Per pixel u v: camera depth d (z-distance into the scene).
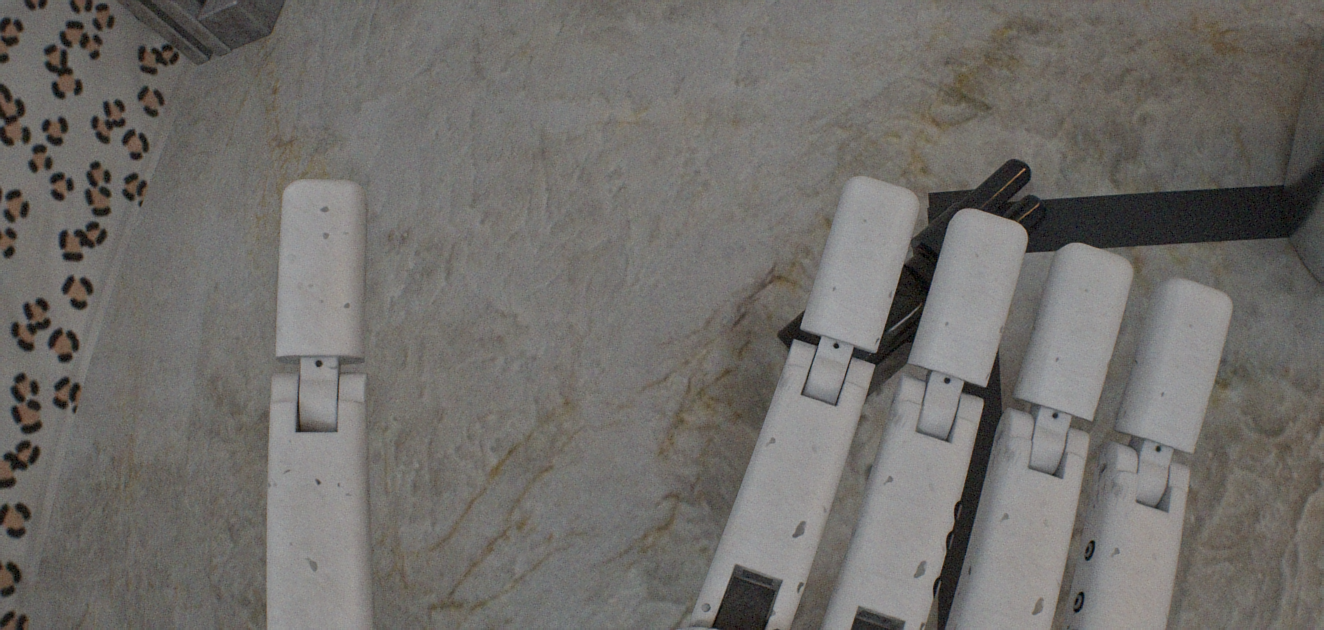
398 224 0.361
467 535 0.286
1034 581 0.114
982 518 0.125
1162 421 0.120
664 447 0.272
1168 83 0.251
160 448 0.371
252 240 0.402
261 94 0.456
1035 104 0.268
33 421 0.388
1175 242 0.231
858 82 0.299
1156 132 0.246
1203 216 0.230
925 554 0.118
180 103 0.497
